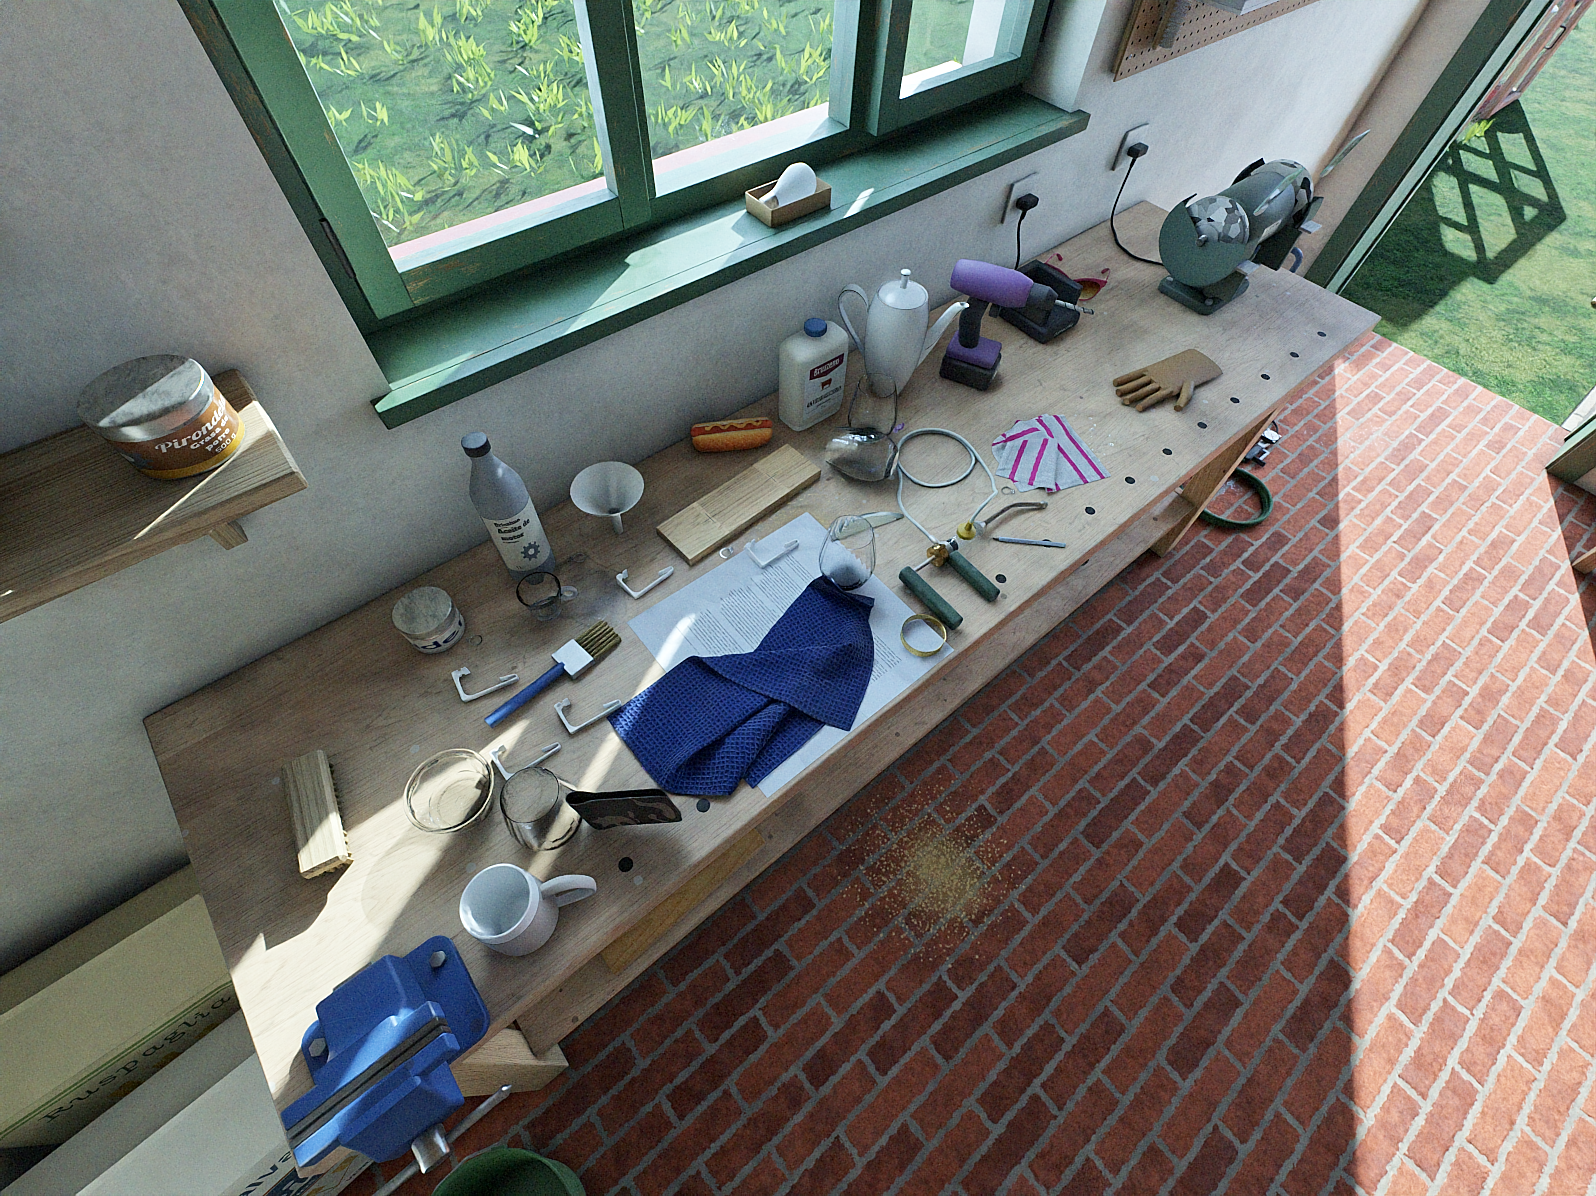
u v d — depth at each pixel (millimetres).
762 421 1287
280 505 913
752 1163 1418
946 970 1623
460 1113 1449
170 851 1185
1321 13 1836
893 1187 1404
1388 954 1670
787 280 1232
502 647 1065
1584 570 2333
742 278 1162
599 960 1395
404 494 1021
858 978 1609
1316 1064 1542
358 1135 640
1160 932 1682
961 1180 1413
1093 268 1690
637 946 1377
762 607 1118
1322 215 2743
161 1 572
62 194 607
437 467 1026
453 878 880
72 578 626
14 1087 996
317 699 1008
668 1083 1488
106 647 889
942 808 1834
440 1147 688
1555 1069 1550
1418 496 2514
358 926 846
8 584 609
